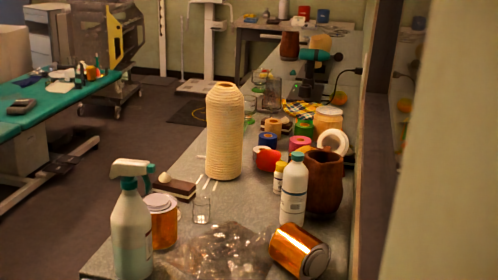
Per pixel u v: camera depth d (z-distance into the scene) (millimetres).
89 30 4228
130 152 3822
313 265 1055
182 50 5572
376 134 1555
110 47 4263
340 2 5036
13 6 5518
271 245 1111
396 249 403
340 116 1816
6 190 3194
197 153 1710
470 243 194
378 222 1068
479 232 184
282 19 5033
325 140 1642
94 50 4296
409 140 414
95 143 3808
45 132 3398
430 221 280
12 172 3183
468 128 223
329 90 2493
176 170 1580
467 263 194
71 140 3962
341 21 5106
